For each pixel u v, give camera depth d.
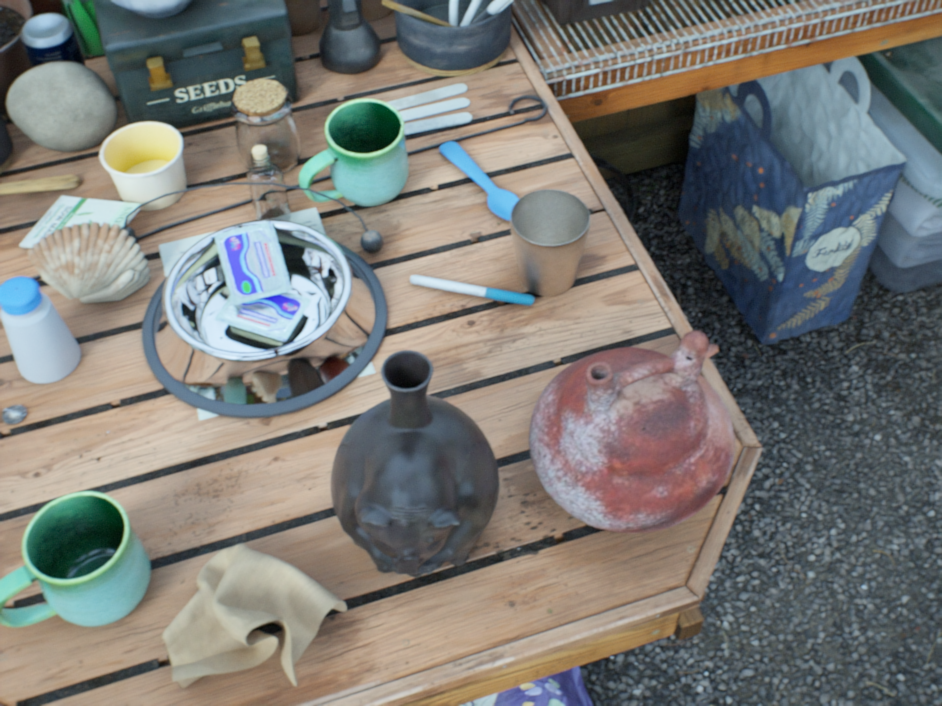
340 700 0.976
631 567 1.051
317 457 1.128
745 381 2.190
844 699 1.804
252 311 1.220
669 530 1.075
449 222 1.327
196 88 1.392
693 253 2.400
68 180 1.361
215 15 1.351
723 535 1.071
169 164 1.302
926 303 2.311
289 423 1.154
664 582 1.042
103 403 1.171
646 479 0.995
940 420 2.134
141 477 1.116
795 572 1.943
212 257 1.243
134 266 1.242
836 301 2.213
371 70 1.499
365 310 1.215
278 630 1.016
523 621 1.019
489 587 1.040
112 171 1.295
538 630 1.016
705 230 2.352
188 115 1.416
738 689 1.821
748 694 1.816
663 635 1.114
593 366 0.971
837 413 2.147
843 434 2.114
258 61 1.379
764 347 2.242
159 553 1.064
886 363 2.216
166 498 1.101
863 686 1.817
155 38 1.326
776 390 2.178
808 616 1.893
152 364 1.193
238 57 1.379
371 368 1.195
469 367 1.196
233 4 1.364
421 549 0.936
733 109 2.095
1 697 0.980
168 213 1.339
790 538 1.979
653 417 0.991
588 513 1.014
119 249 1.229
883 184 1.991
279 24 1.362
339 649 1.004
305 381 1.163
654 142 2.481
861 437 2.109
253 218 1.333
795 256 2.051
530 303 1.235
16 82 1.319
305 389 1.165
